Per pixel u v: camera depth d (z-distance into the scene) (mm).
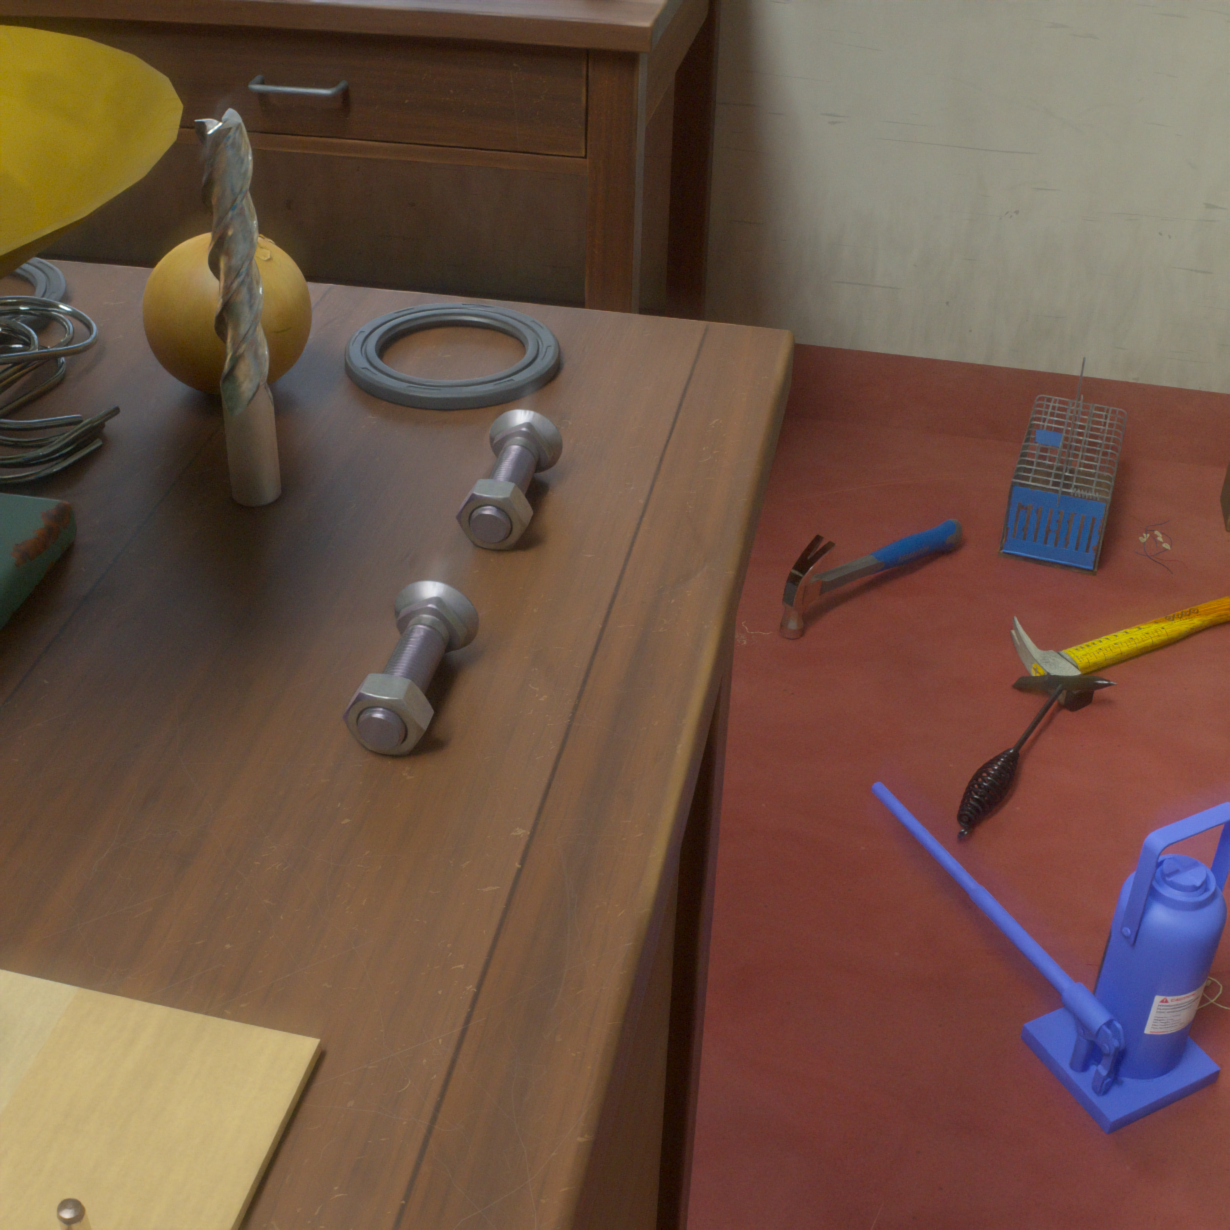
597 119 1707
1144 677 2066
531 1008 429
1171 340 2401
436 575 587
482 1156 391
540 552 601
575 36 1643
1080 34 2191
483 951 445
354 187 2504
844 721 1984
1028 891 1759
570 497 631
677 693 537
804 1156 1480
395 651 521
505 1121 400
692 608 575
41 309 726
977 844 1816
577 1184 387
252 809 487
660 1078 908
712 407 691
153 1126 389
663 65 1884
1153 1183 1457
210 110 1777
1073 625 2153
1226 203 2277
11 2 1723
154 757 505
